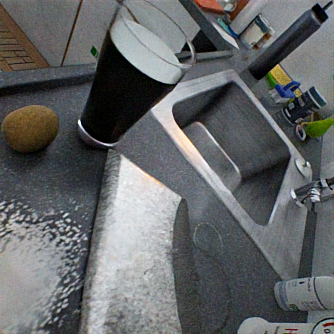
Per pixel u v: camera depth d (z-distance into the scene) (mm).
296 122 849
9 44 1363
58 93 285
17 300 173
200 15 790
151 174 316
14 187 207
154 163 329
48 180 229
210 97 653
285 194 535
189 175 363
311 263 465
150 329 196
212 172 400
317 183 508
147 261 224
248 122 746
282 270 387
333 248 459
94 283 188
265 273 363
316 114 1258
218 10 974
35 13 1334
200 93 521
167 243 252
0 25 1388
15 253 185
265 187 609
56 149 249
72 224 223
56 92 284
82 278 206
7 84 234
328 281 302
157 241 244
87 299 183
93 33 1039
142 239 232
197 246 302
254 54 1031
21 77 247
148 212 253
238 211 392
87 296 184
